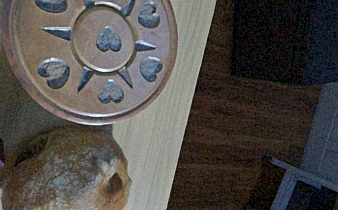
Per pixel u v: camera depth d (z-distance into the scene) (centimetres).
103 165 21.3
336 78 126.7
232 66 148.2
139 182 30.0
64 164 20.2
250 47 136.9
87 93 16.7
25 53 14.6
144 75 18.7
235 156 165.9
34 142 22.7
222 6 138.0
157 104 29.2
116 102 17.9
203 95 143.3
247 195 179.3
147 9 17.9
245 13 137.2
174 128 31.0
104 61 16.9
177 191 147.2
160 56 18.9
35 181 19.8
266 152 180.8
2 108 21.8
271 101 173.0
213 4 30.4
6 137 22.4
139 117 28.4
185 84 30.6
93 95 16.9
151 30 18.1
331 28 116.7
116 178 23.1
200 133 147.6
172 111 30.4
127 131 28.0
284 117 183.2
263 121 172.9
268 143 180.0
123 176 23.8
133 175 29.4
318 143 195.7
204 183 156.7
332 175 187.1
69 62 15.8
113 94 17.7
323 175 191.6
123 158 24.0
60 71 15.9
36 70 15.0
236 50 145.1
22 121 22.8
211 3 30.2
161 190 31.8
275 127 180.4
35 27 14.6
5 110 22.0
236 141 163.7
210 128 150.7
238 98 157.3
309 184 166.4
